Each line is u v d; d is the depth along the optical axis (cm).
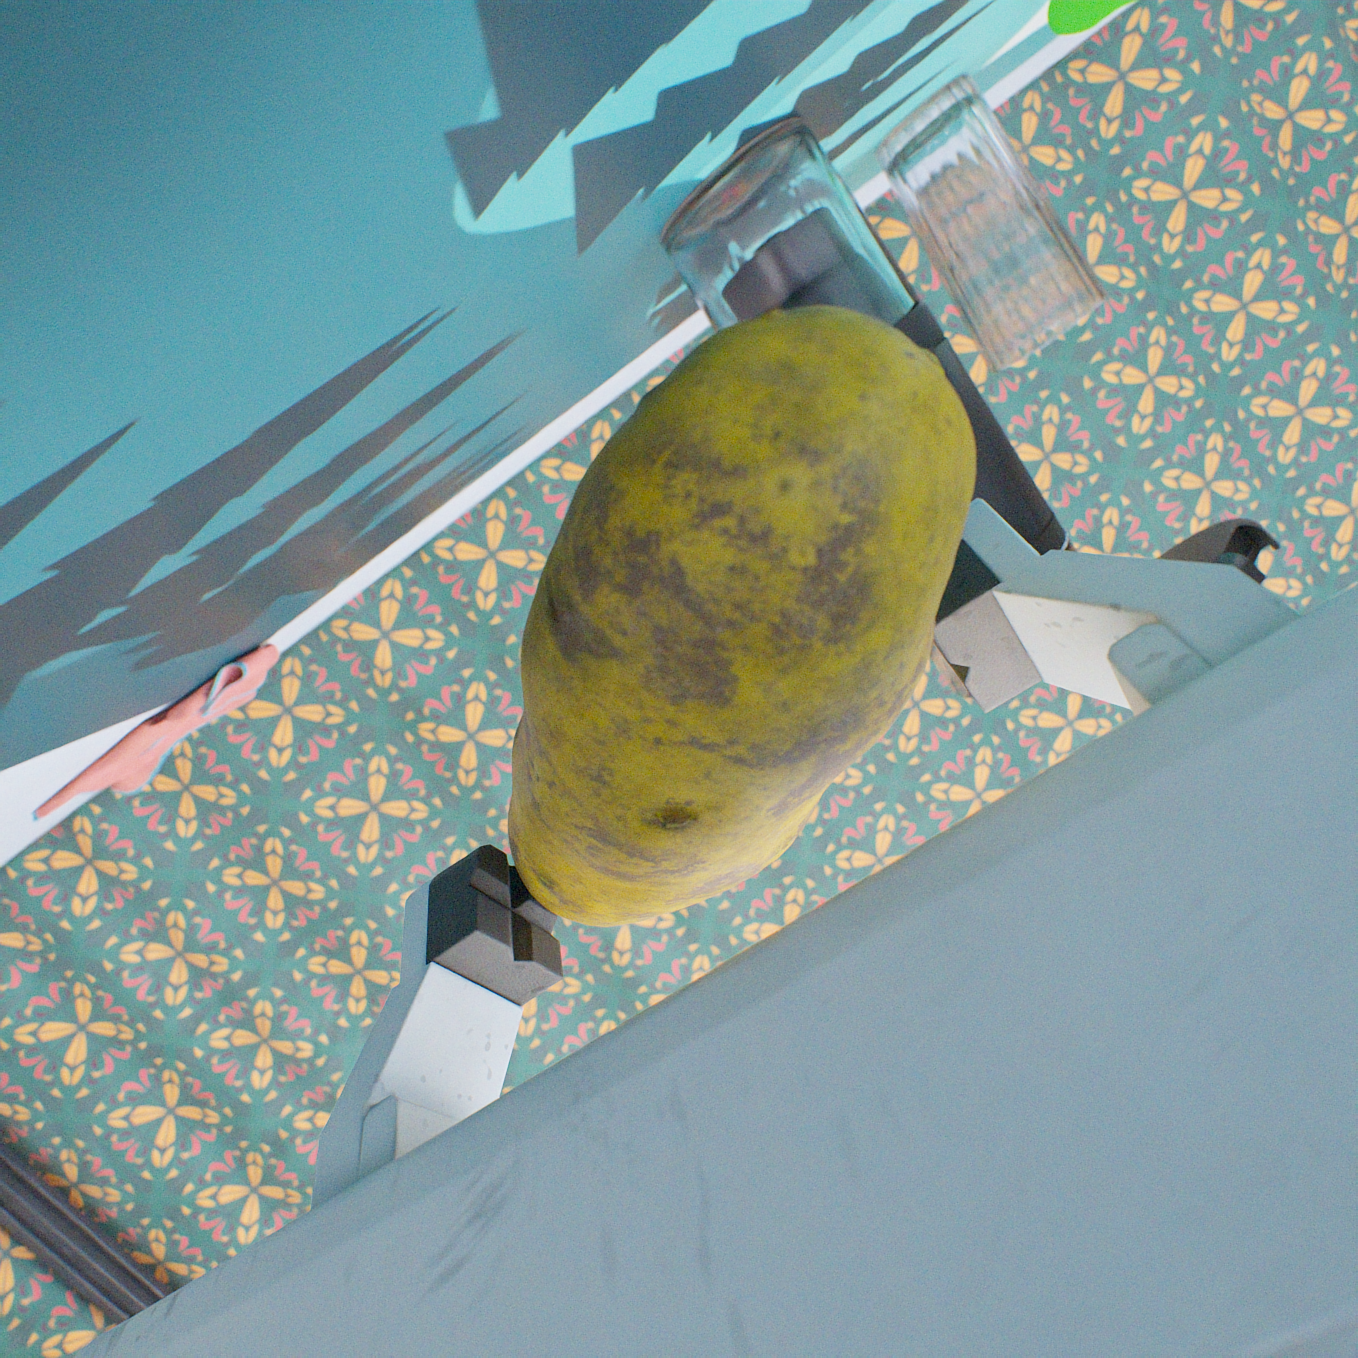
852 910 7.5
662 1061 7.6
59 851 74.5
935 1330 5.4
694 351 6.9
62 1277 75.7
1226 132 72.4
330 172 14.4
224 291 15.5
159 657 39.9
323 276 17.6
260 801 73.4
